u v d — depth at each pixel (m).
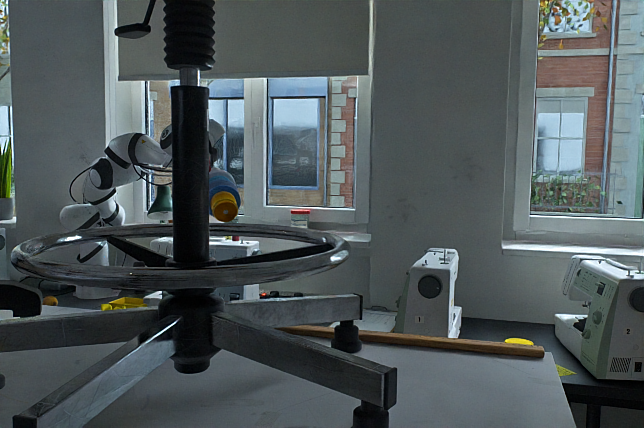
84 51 2.607
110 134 2.625
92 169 2.168
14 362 0.940
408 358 0.985
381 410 0.679
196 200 0.797
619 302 1.566
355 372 0.677
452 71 2.204
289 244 2.434
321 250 0.890
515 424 0.744
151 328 0.743
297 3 2.388
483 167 2.205
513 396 0.832
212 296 0.827
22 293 1.043
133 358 0.677
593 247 2.233
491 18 2.151
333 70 2.371
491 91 2.174
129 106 2.779
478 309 2.256
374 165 2.312
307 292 2.581
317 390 0.844
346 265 2.524
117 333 0.820
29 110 2.710
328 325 2.093
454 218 2.250
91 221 2.403
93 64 2.601
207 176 0.810
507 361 0.977
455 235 2.254
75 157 2.667
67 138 2.670
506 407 0.795
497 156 2.189
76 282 0.617
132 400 0.801
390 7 2.243
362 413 0.672
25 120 2.720
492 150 2.191
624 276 1.584
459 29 2.184
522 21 2.289
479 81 2.182
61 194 2.704
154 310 0.820
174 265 0.795
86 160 2.654
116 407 0.778
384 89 2.276
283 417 0.755
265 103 2.616
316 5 2.368
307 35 2.392
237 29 2.467
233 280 0.623
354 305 1.013
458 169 2.230
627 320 1.569
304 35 2.395
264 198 2.647
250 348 0.762
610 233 2.273
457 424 0.742
